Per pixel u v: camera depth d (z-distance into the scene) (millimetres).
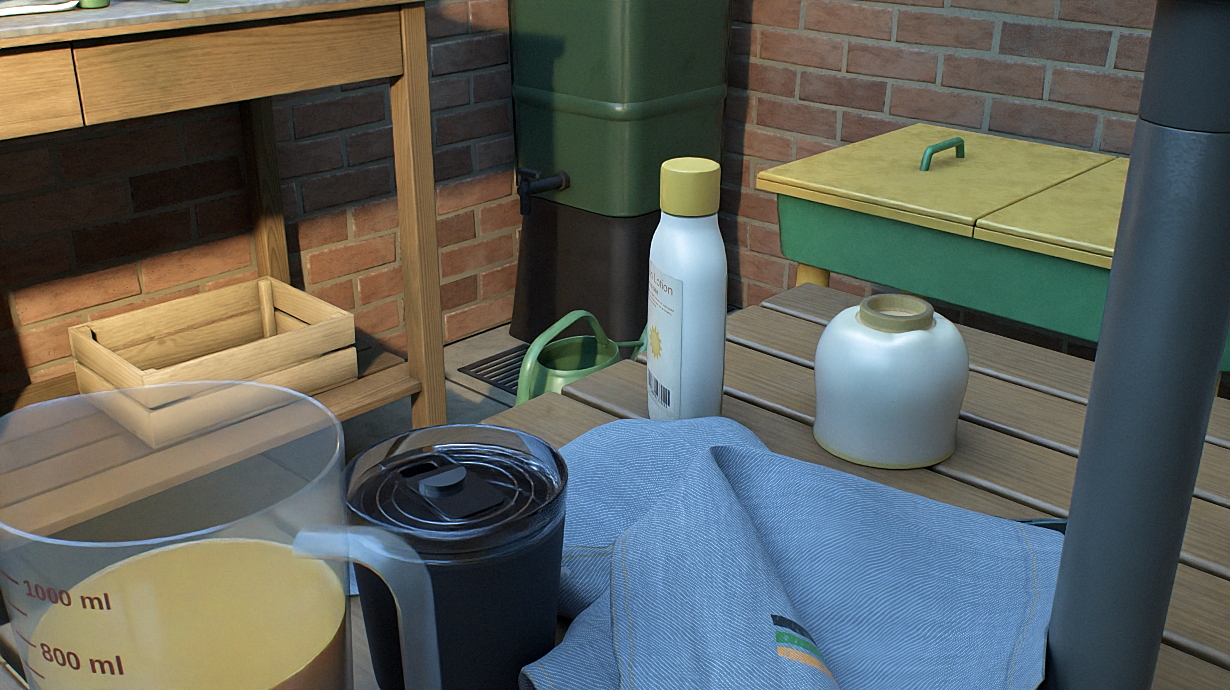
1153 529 407
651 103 2426
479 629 449
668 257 678
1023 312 1841
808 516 557
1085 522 419
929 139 2311
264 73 1664
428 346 2015
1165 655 536
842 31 2557
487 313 2818
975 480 684
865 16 2510
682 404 700
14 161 1946
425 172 1911
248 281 2139
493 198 2735
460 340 2831
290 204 2346
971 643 497
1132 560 412
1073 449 718
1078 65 2241
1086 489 417
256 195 2238
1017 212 1861
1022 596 516
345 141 2404
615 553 537
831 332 701
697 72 2511
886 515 564
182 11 1528
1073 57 2242
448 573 435
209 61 1600
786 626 485
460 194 2658
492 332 2823
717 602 493
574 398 790
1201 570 607
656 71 2416
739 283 2951
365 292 2538
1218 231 367
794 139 2723
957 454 710
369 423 2381
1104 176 2062
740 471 589
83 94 1490
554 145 2547
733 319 908
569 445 642
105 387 1885
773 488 578
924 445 689
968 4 2353
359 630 550
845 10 2538
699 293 672
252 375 1889
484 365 2645
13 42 1391
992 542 563
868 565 533
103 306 2125
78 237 2055
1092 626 427
